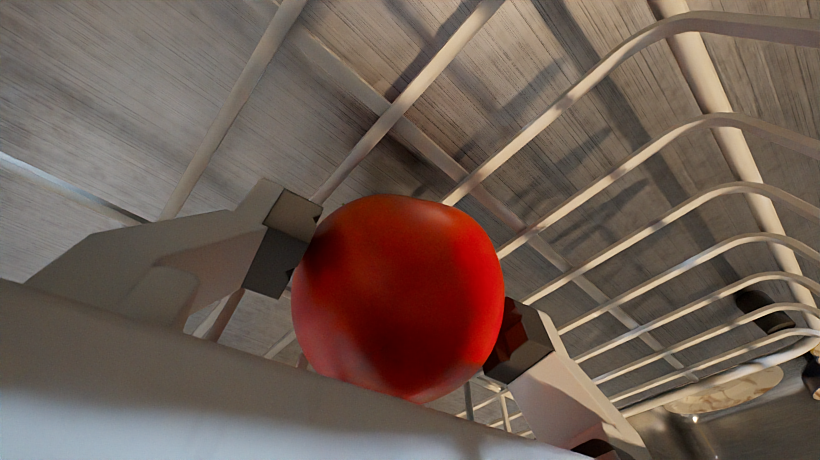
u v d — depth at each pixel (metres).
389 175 0.120
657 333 0.197
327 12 0.088
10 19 0.086
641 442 0.074
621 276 0.162
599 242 0.147
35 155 0.109
